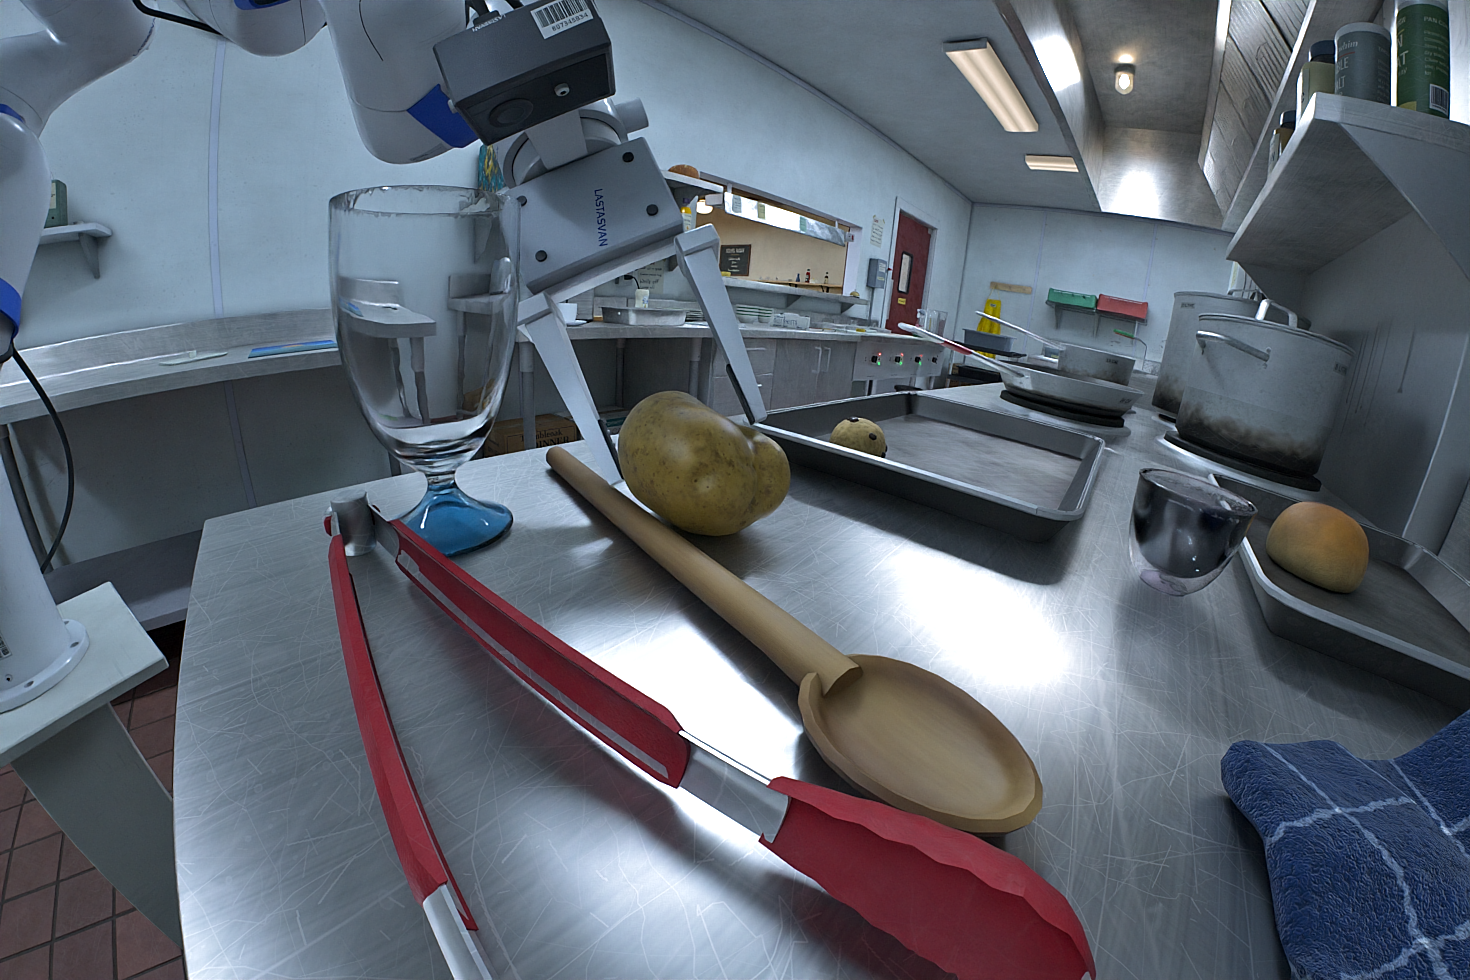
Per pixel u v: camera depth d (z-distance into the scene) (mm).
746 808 100
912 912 83
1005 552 258
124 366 923
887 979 73
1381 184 349
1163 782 115
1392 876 54
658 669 154
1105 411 692
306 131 1195
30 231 133
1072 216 4649
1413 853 55
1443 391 301
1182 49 1452
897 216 4160
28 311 687
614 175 235
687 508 215
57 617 213
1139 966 69
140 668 241
